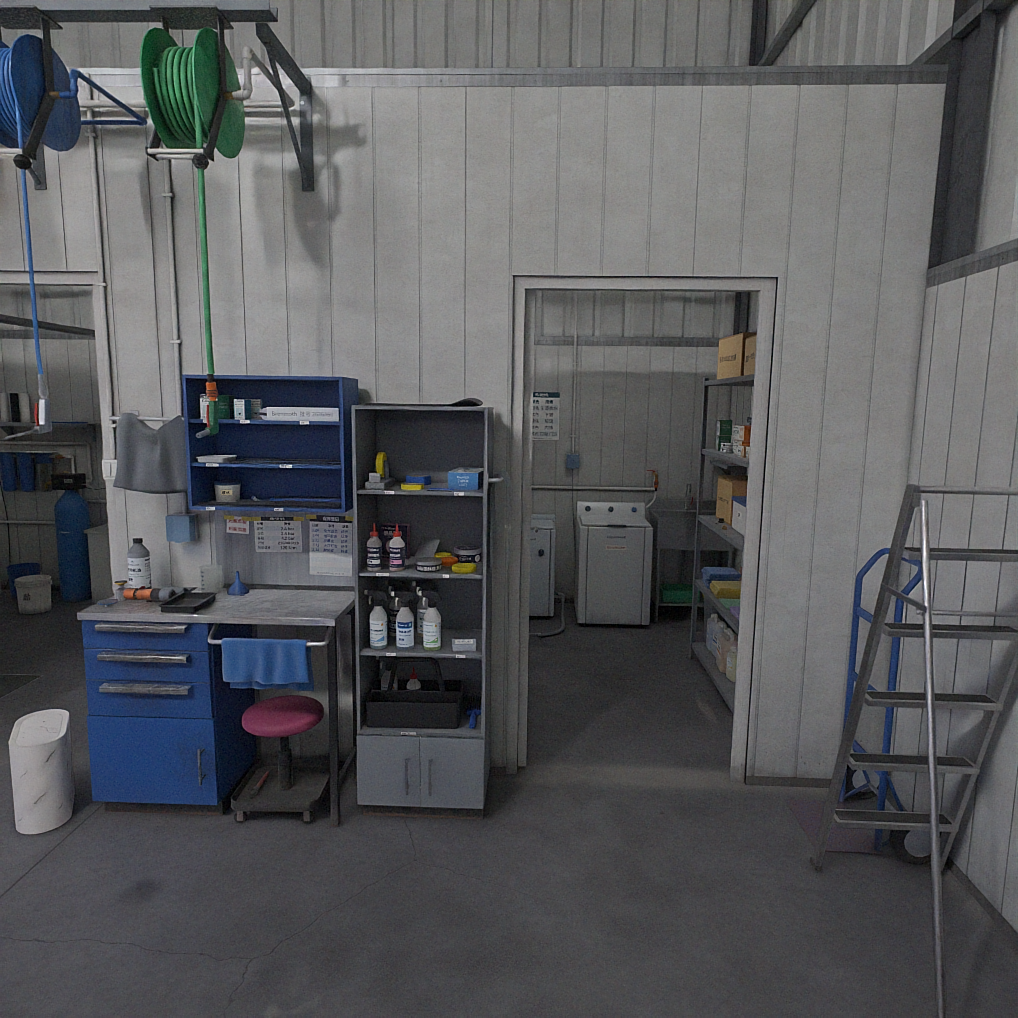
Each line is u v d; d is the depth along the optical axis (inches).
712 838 112.21
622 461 236.68
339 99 114.79
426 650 113.10
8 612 225.16
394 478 116.69
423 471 120.40
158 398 122.84
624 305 233.41
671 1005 80.94
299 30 226.07
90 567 234.79
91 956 86.97
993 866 95.66
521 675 130.45
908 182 113.02
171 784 113.57
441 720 113.95
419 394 120.92
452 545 122.00
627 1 219.96
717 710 159.55
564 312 234.43
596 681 175.25
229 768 117.83
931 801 75.14
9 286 240.11
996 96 105.17
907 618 118.78
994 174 103.39
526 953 88.20
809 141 112.77
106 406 124.21
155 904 95.95
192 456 113.27
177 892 98.31
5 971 84.63
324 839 110.52
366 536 114.79
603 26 222.05
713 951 89.02
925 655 76.65
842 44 159.32
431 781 111.75
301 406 119.71
